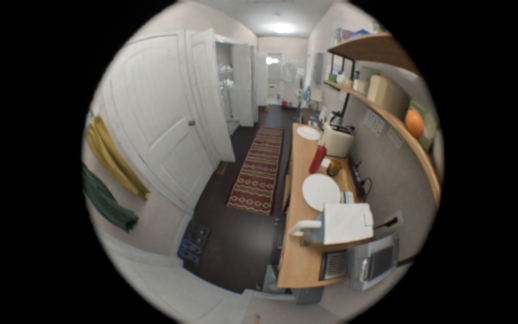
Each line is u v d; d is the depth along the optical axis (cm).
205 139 142.1
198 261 79.8
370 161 49.0
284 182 162.5
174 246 80.7
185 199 114.0
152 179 66.3
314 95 131.0
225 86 247.8
